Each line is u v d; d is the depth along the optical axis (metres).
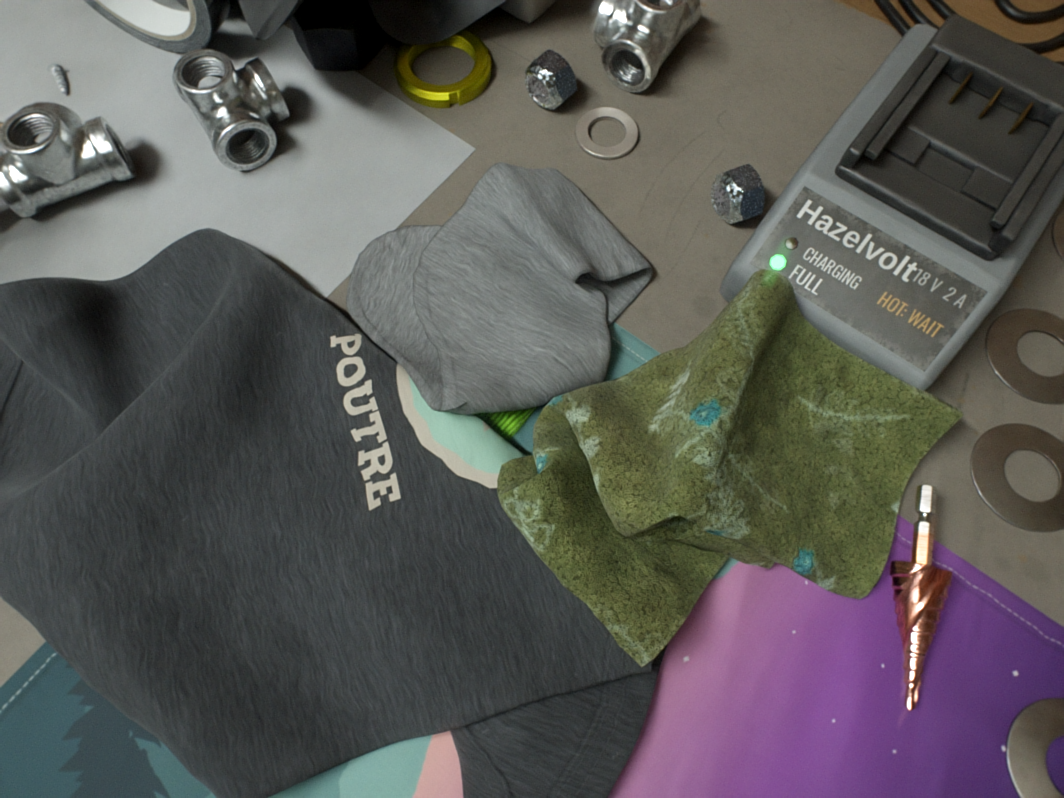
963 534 0.303
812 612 0.290
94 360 0.306
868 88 0.325
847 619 0.289
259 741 0.255
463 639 0.266
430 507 0.288
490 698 0.255
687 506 0.253
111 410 0.308
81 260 0.351
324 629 0.277
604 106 0.389
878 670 0.282
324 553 0.280
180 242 0.335
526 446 0.316
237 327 0.302
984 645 0.286
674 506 0.253
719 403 0.268
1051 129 0.293
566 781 0.255
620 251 0.339
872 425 0.305
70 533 0.267
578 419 0.285
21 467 0.304
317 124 0.383
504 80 0.396
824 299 0.305
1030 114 0.306
